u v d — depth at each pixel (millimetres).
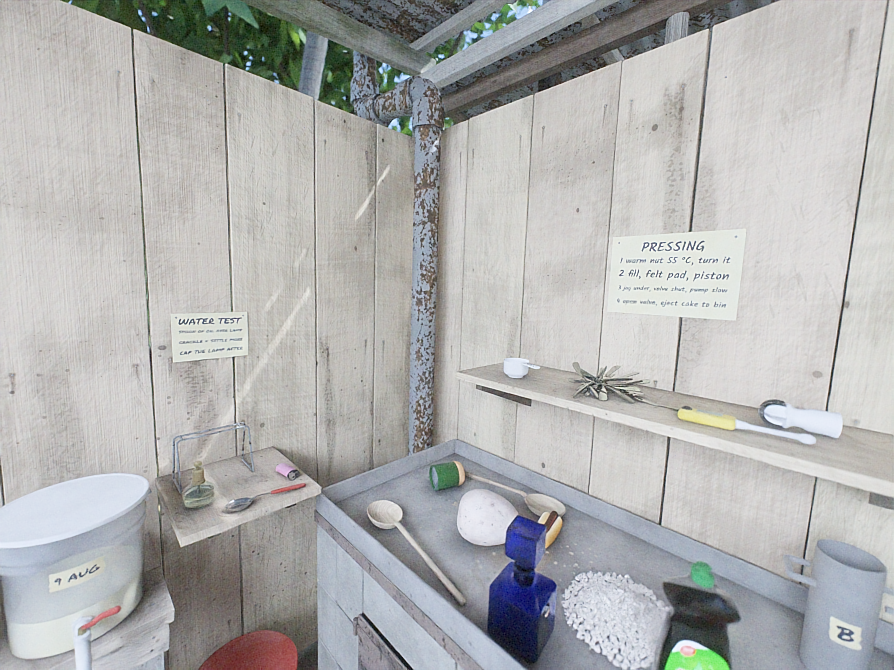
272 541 1422
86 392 1015
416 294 1508
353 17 1587
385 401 1731
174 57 1073
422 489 1311
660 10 1193
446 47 10667
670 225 1020
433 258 1498
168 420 1152
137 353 1082
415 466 1454
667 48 1001
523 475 1365
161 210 1088
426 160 1443
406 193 1694
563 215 1235
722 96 924
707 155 952
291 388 1412
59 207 944
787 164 848
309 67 4132
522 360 1172
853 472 586
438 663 800
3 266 890
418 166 1455
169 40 8294
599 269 1161
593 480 1215
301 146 1348
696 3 1126
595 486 1211
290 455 1437
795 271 849
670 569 970
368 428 1681
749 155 894
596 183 1153
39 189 918
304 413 1459
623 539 1082
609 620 796
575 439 1251
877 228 760
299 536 1498
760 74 872
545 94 1255
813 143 817
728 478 960
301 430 1458
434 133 1440
